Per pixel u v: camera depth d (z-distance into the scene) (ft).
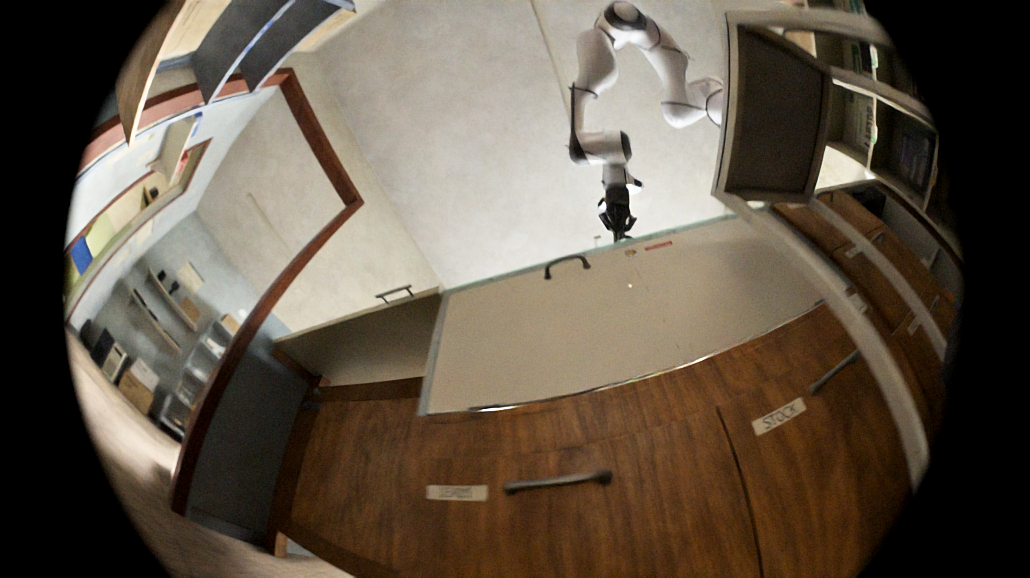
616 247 1.989
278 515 1.577
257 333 2.629
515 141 6.303
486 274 9.318
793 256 0.786
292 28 1.741
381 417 2.509
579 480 0.788
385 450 2.178
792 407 0.668
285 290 3.291
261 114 4.533
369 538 1.451
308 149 5.740
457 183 7.043
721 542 0.459
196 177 4.098
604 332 1.462
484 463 1.065
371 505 1.723
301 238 7.794
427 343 2.728
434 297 2.269
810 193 1.142
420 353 2.860
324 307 4.126
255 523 1.299
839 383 0.563
